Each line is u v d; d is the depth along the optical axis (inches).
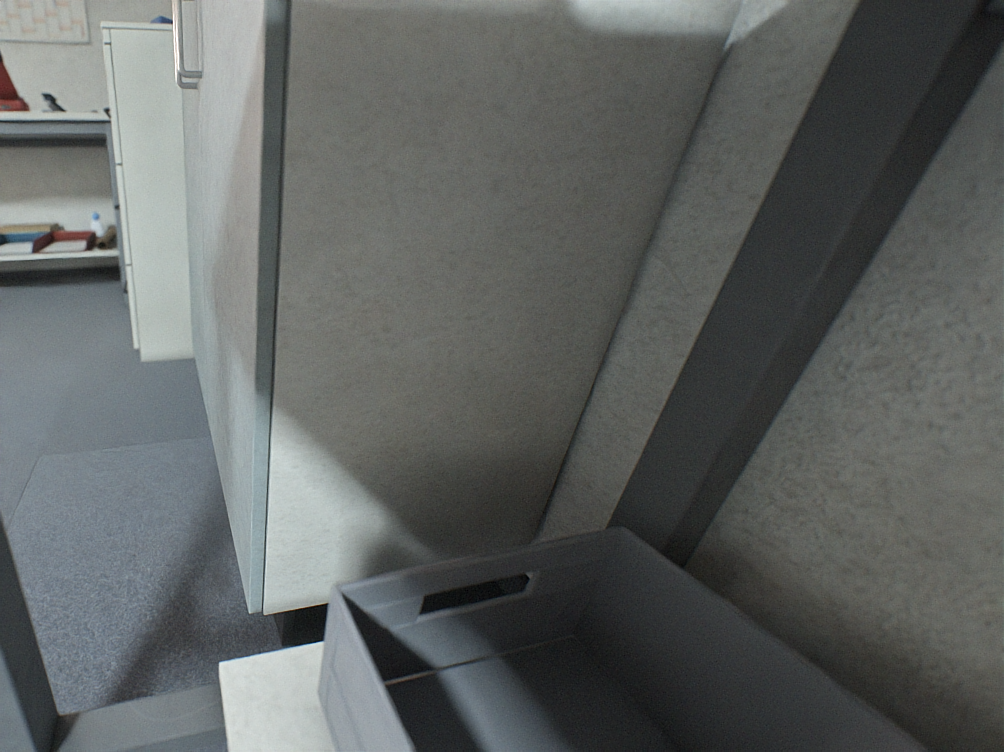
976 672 8.84
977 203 8.50
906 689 9.72
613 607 12.22
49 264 93.88
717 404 10.97
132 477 30.32
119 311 69.03
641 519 12.95
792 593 11.44
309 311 12.64
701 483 11.43
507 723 11.33
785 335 9.69
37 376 46.41
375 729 8.47
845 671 10.61
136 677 18.10
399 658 12.00
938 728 9.34
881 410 9.81
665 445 12.19
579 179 12.52
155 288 46.26
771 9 11.13
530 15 10.50
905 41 7.90
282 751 11.16
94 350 53.27
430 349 13.99
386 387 14.29
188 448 33.48
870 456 10.01
